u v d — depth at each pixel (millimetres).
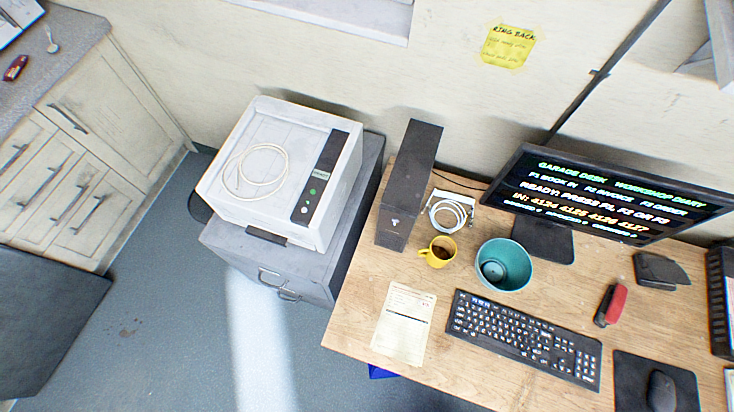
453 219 1138
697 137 903
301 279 1117
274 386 1550
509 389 922
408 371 935
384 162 1520
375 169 1306
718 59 515
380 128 1315
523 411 901
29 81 1119
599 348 960
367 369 1590
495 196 981
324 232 970
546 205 944
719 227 1177
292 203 939
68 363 1570
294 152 1013
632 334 992
